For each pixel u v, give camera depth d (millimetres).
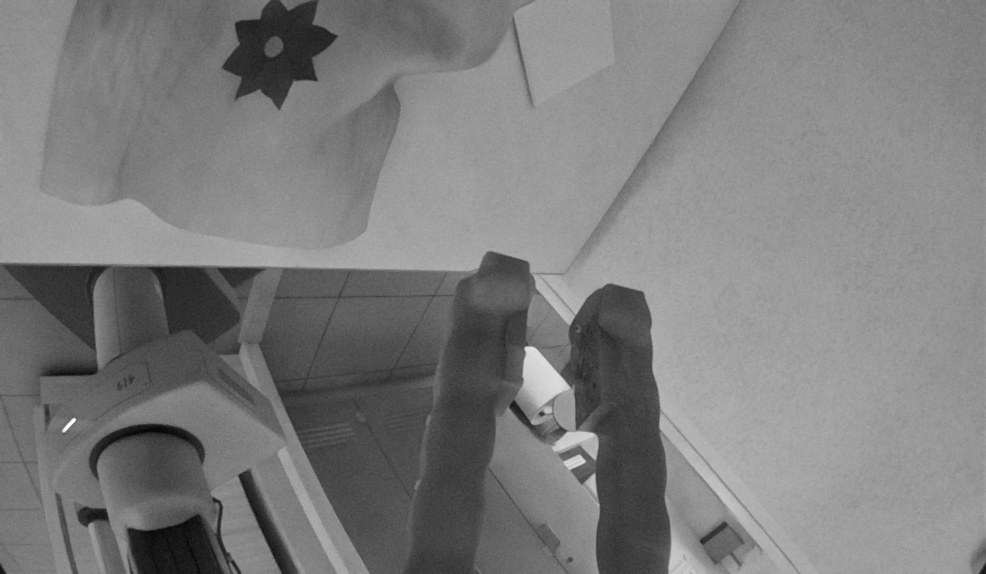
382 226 325
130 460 510
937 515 256
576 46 308
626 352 142
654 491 116
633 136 414
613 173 435
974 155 247
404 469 1747
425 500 101
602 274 512
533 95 317
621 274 496
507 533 1720
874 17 298
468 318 136
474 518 101
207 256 257
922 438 281
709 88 425
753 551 2607
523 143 347
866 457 318
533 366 2298
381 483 1645
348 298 1640
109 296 724
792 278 377
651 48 349
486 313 138
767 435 387
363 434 1782
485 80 290
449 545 96
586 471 2504
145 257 229
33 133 144
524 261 144
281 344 1591
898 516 285
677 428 532
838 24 326
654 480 117
